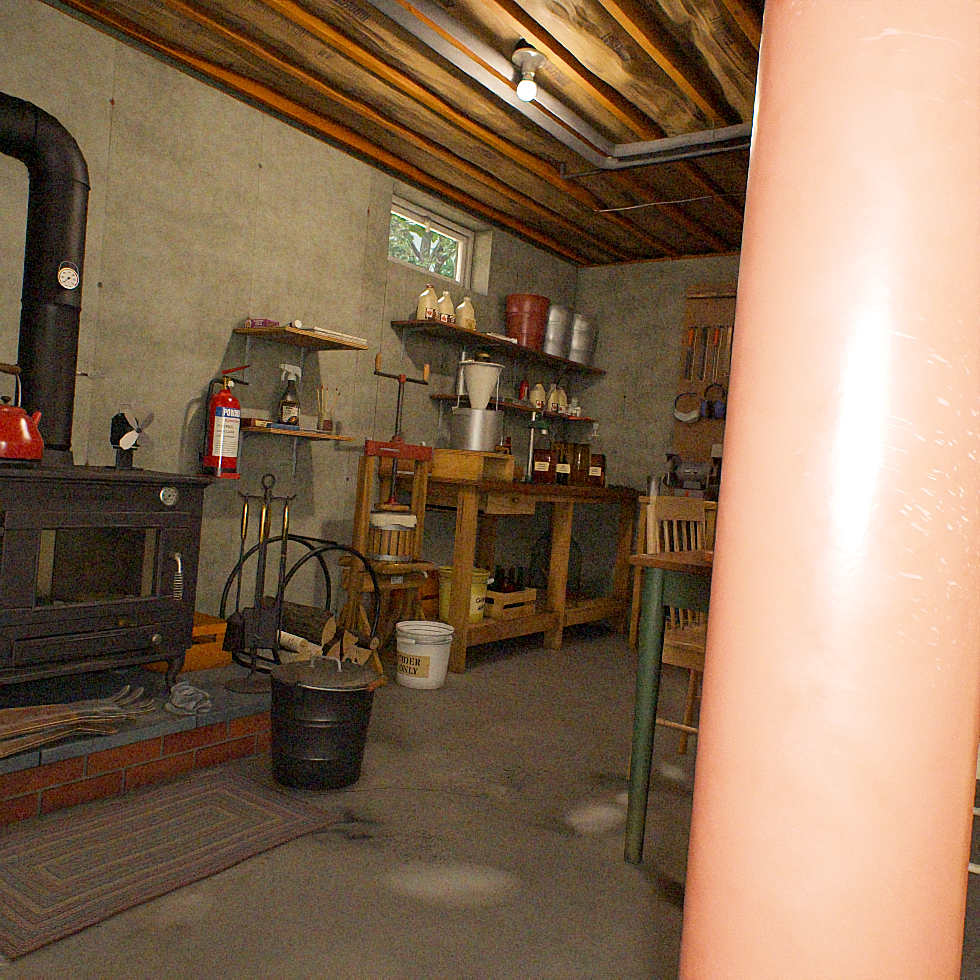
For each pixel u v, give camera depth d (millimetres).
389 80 3029
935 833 258
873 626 254
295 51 2869
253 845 1940
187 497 2484
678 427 4886
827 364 261
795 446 266
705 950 285
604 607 4775
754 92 2934
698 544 2857
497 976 1533
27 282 2393
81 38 2730
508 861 1979
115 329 2892
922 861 257
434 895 1797
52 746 2013
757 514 276
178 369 3098
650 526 2563
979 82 251
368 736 2776
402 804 2253
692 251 4994
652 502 2576
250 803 2166
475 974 1533
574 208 4285
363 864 1906
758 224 287
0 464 2248
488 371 3768
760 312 282
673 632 2626
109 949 1522
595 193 4106
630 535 4985
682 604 1978
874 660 254
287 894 1753
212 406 3117
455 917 1717
